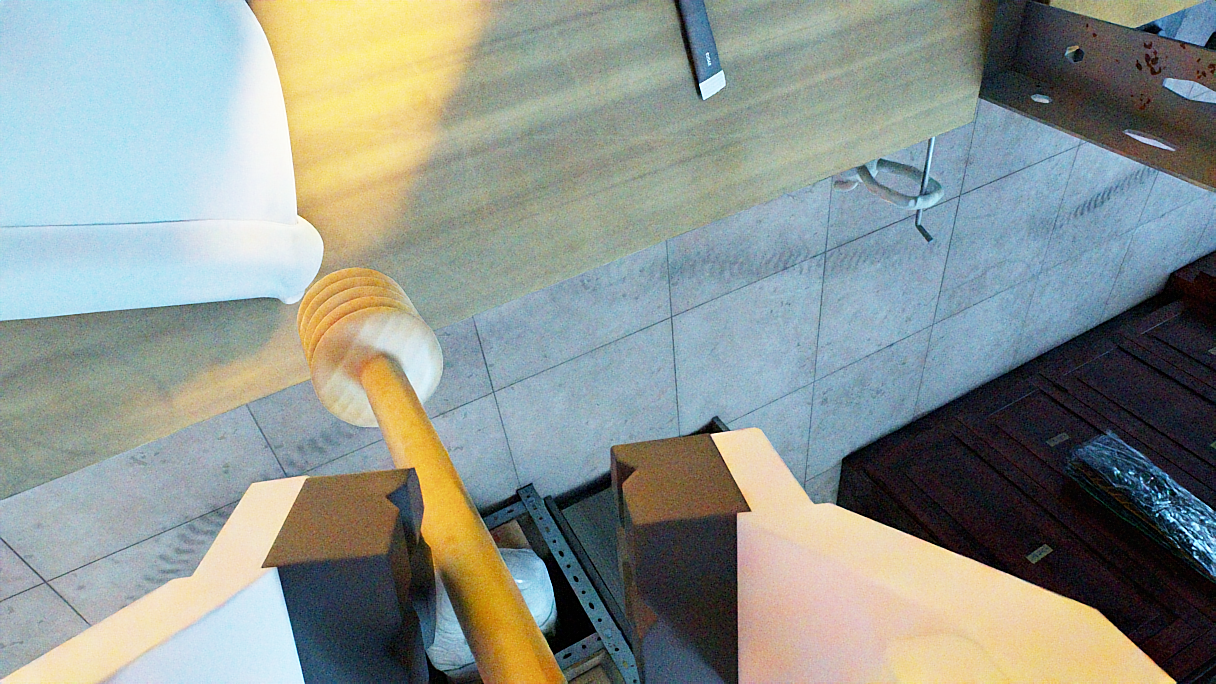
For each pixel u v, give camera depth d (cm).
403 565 6.5
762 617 6.2
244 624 5.6
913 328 236.2
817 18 34.6
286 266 26.9
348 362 12.1
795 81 36.0
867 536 5.6
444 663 159.3
